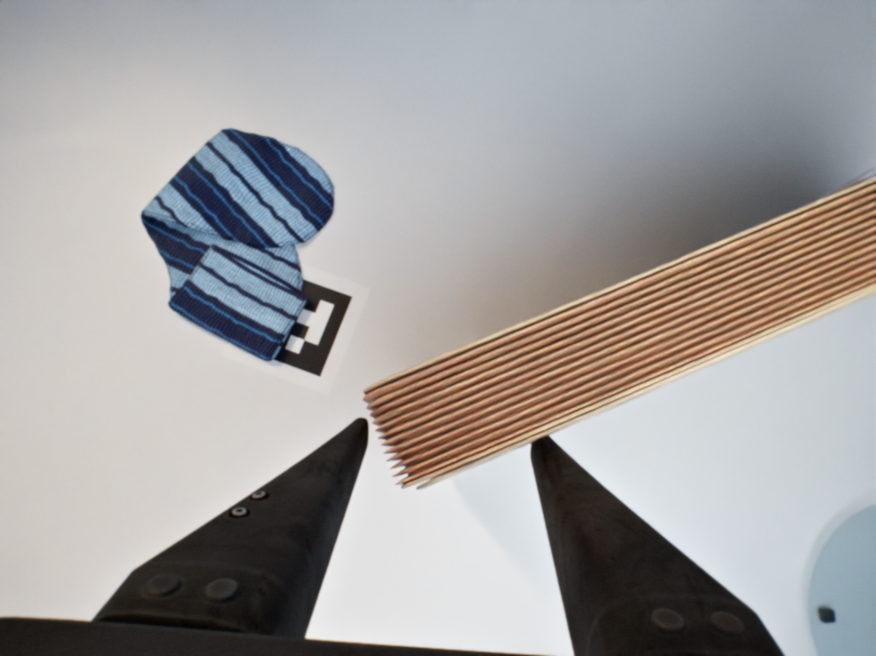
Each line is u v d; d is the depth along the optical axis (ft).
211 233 1.387
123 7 1.525
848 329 1.373
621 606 0.303
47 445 1.324
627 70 1.492
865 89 1.485
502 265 1.400
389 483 1.311
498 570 1.278
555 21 1.517
